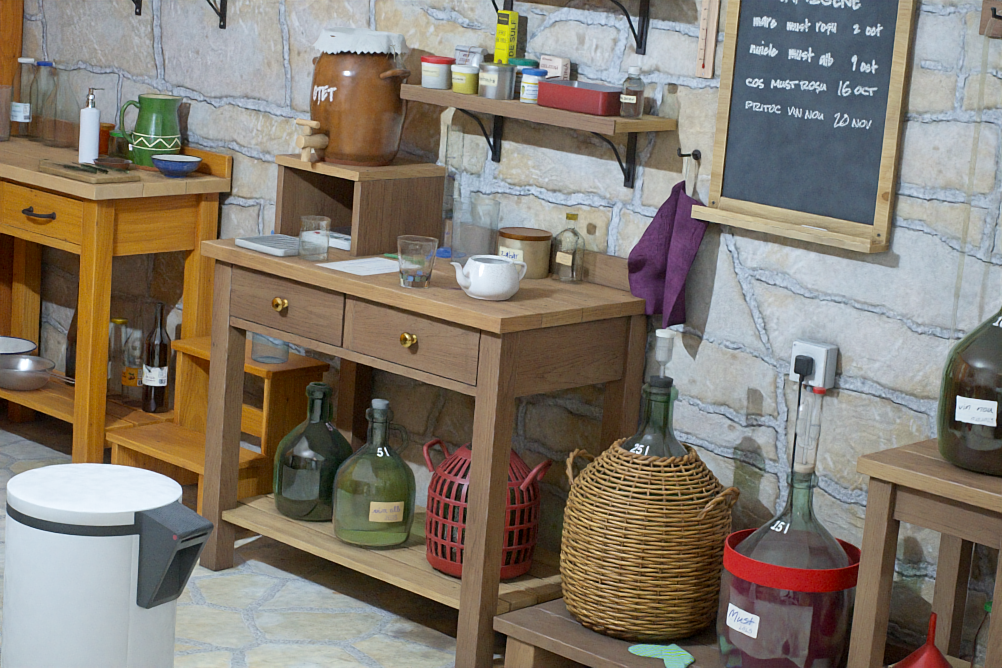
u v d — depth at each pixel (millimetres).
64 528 3757
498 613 4824
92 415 5787
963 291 4466
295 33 5730
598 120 4784
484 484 4727
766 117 4736
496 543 4773
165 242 5877
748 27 4745
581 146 5114
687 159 4873
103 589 3784
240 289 5204
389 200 5234
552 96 4923
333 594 5276
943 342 4511
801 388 4761
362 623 5090
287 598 5221
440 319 4768
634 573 4588
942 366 4515
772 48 4708
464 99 5046
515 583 4983
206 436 5341
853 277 4642
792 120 4691
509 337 4672
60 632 3794
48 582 3783
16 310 6541
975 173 4421
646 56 4959
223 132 5960
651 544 4571
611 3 5014
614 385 5019
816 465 4752
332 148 5228
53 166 5782
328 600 5231
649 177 4985
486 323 4637
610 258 5054
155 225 5841
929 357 4535
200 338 5874
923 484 4098
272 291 5128
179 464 5527
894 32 4501
